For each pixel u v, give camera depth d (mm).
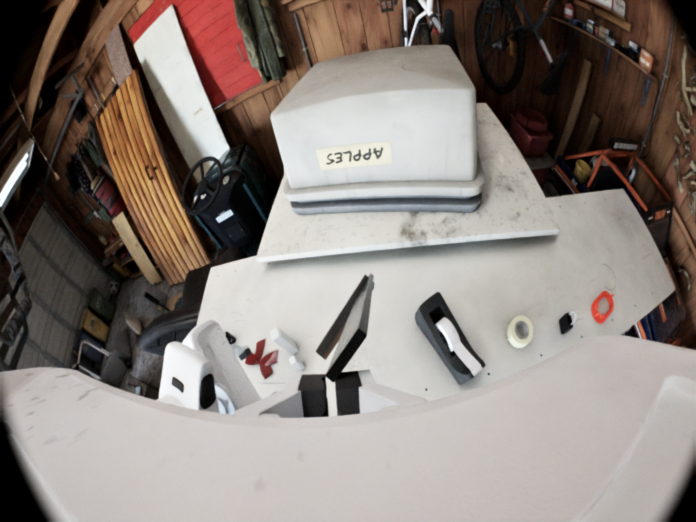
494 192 521
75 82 666
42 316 1112
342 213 594
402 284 518
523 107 1615
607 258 393
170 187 1646
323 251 549
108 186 1647
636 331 603
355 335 78
